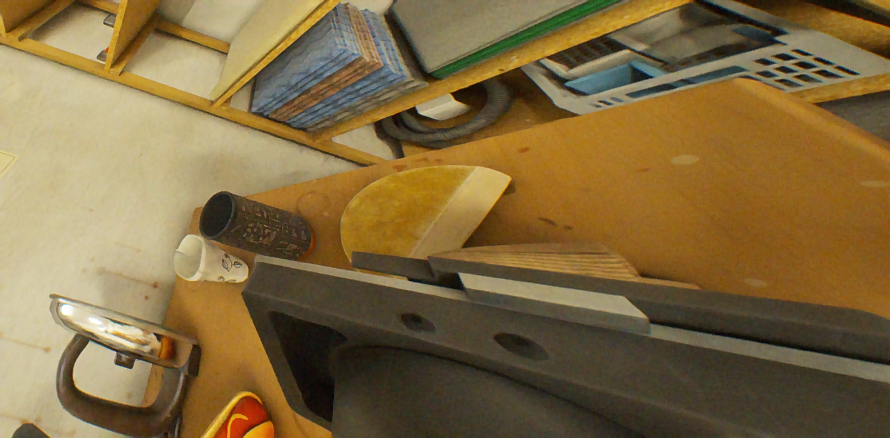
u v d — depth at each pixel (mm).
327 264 259
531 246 125
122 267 544
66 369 327
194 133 811
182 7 1002
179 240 605
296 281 86
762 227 104
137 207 628
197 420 302
